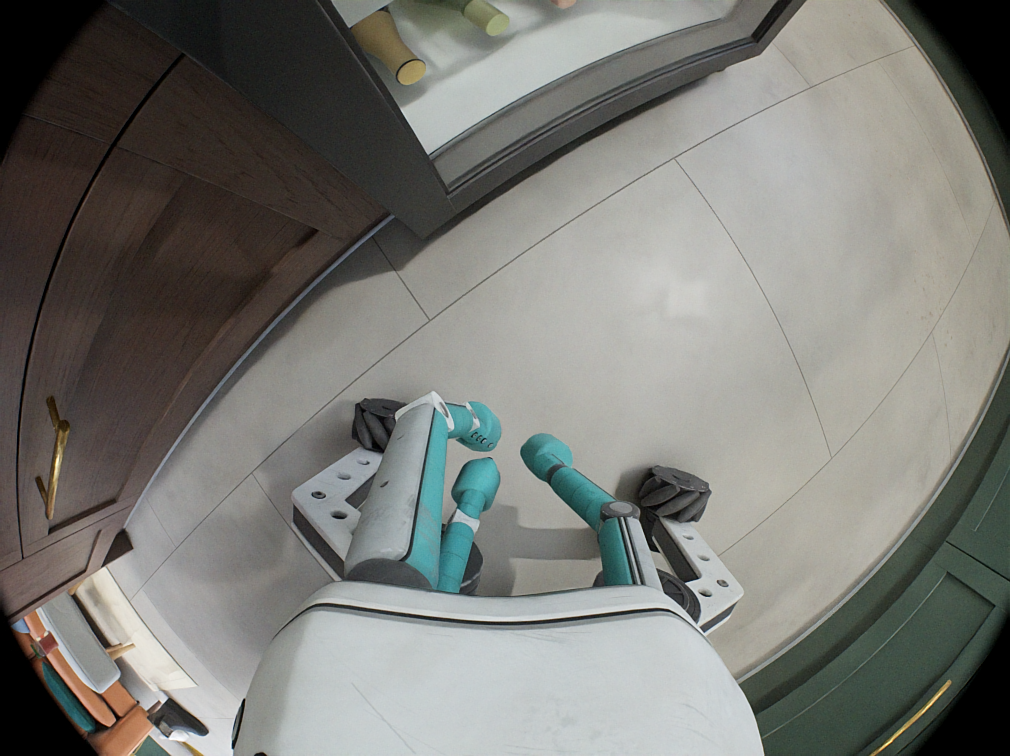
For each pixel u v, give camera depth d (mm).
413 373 538
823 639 503
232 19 64
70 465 222
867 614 455
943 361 463
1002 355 425
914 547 464
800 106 436
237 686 699
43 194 61
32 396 121
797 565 540
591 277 508
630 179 486
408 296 526
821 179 454
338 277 528
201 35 60
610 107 337
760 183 468
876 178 436
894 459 501
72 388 166
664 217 490
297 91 122
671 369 515
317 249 339
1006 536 202
